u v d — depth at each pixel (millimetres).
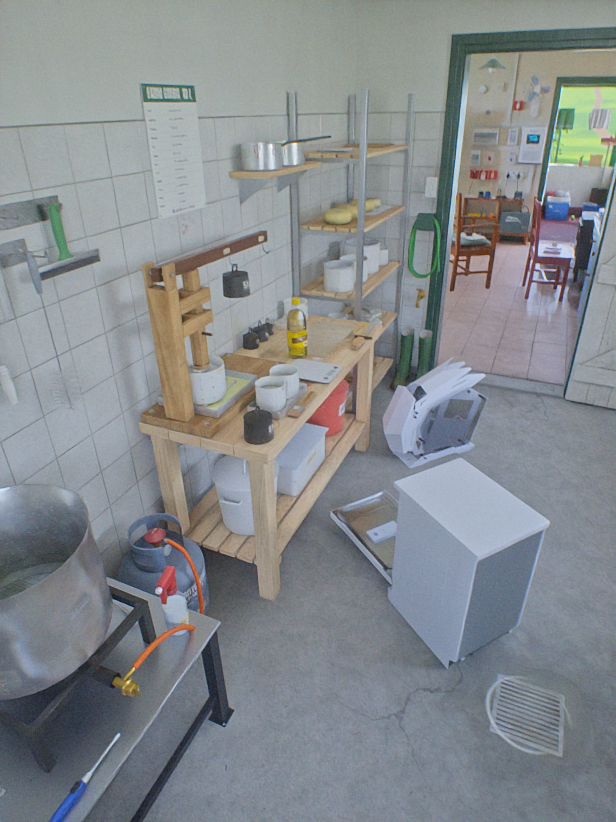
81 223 1553
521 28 2792
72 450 1690
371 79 3203
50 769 1176
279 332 2697
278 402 1948
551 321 4889
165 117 1782
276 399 1944
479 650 1940
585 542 2409
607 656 1901
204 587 1953
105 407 1792
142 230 1793
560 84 6753
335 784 1554
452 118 3119
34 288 1448
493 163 7428
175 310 1687
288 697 1796
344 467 2953
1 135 1275
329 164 3113
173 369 1775
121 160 1646
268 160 2153
